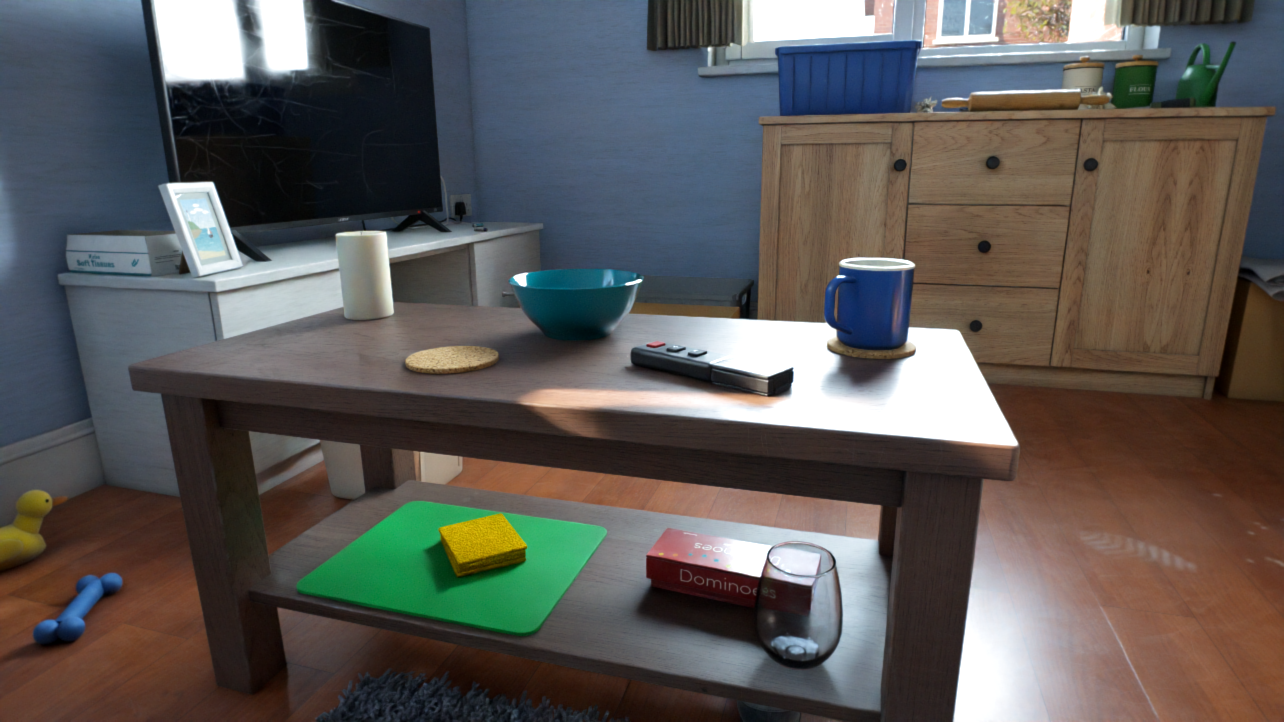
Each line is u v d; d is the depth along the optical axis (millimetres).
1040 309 2056
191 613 1069
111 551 1246
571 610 837
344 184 1889
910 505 597
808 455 591
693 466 667
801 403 646
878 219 2132
